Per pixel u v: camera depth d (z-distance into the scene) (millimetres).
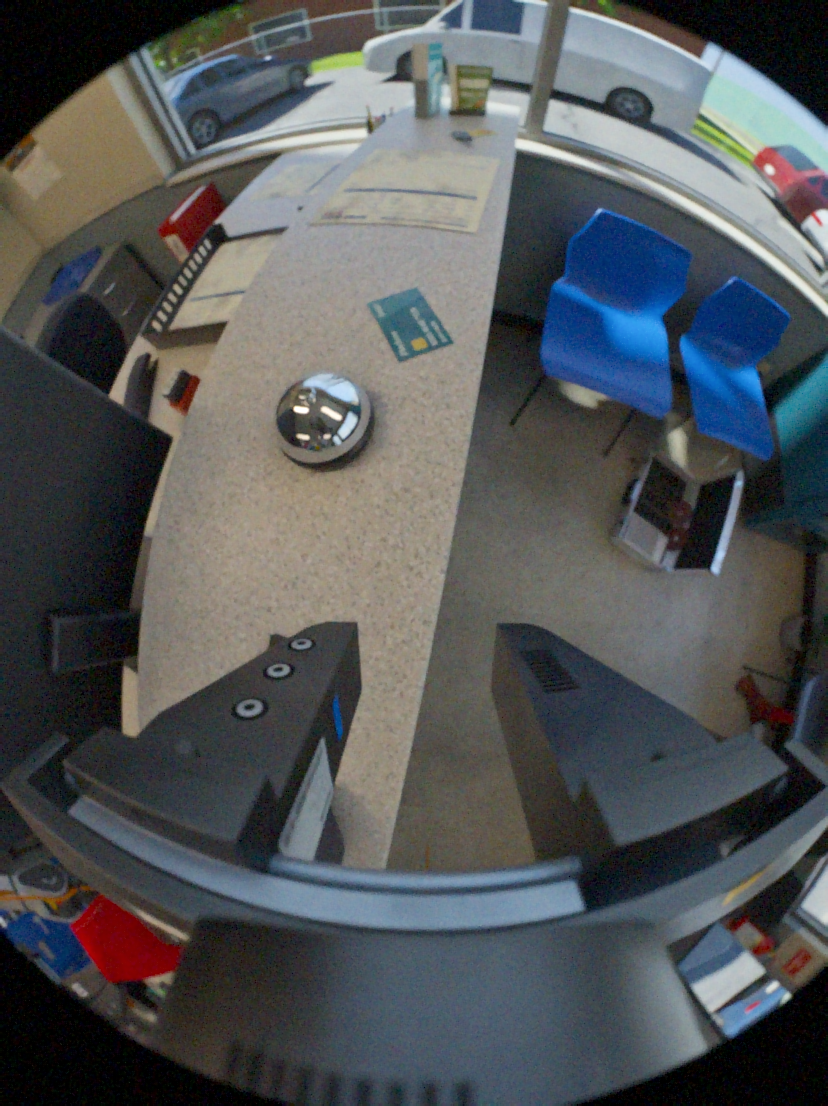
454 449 282
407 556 273
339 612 269
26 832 99
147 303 1119
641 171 514
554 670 80
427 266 303
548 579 1338
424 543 274
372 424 272
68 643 215
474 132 350
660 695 1286
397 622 268
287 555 273
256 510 277
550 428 1398
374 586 271
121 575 311
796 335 729
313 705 66
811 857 503
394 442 282
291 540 274
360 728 260
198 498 278
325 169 540
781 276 534
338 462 268
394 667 265
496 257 306
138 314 1097
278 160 559
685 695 1284
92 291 757
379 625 268
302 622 268
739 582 1335
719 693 1281
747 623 1314
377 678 264
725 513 1044
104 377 748
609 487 1375
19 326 664
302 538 274
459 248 307
